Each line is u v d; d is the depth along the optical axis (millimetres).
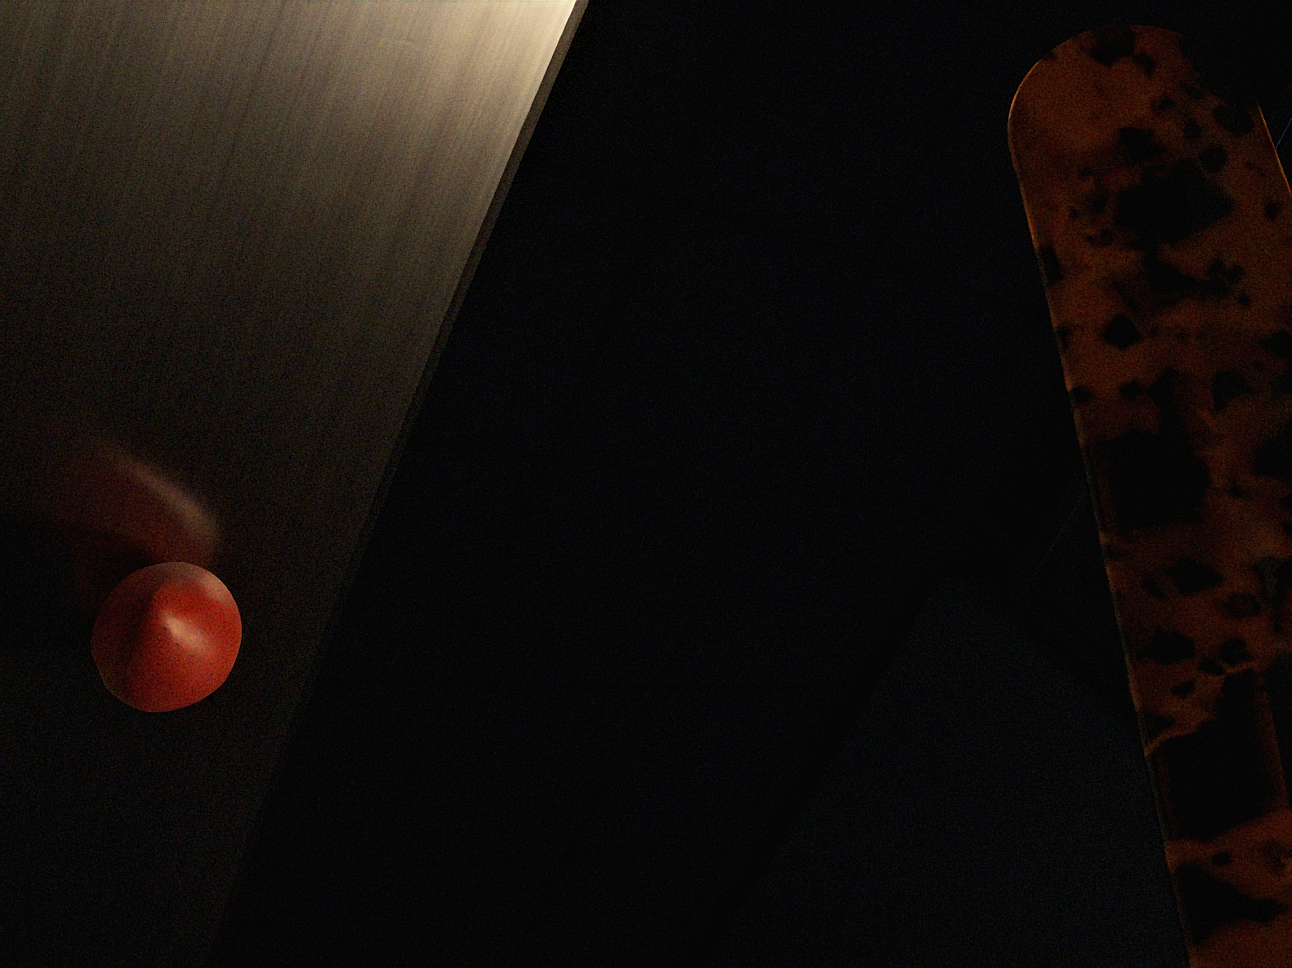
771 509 1649
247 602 223
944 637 1816
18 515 193
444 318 213
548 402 1388
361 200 194
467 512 1415
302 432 211
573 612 1576
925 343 1624
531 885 1835
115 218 176
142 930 253
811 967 1937
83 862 236
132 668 190
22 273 174
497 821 1720
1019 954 1663
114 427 193
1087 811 1612
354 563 231
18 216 169
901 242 1511
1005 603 1829
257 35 172
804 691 1898
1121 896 1560
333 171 189
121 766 228
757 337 1482
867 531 1768
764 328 1480
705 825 1963
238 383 200
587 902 1926
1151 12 1506
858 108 1374
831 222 1443
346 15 177
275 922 1619
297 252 193
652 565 1599
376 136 189
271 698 237
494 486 1414
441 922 1783
